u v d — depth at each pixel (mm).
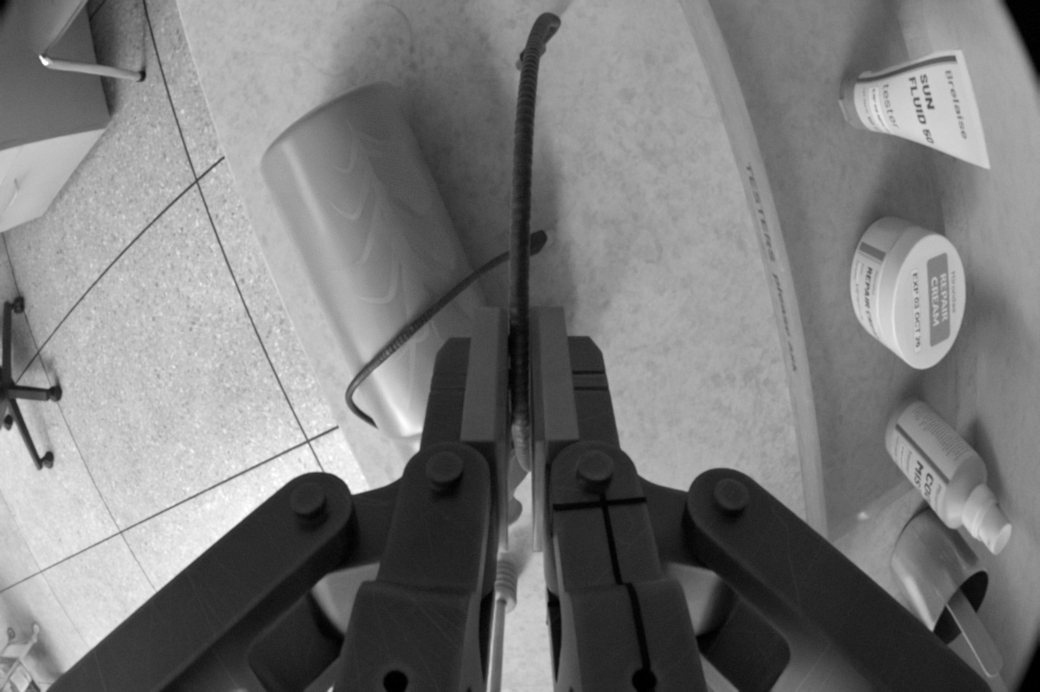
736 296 294
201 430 1390
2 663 1707
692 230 285
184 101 1113
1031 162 169
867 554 346
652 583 55
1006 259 224
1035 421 217
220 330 1293
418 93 271
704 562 66
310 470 1399
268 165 217
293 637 74
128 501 1508
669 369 310
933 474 240
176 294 1270
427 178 242
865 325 270
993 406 276
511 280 102
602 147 275
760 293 292
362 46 264
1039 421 212
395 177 225
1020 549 243
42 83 822
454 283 243
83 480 1509
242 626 55
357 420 330
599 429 87
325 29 261
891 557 347
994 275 244
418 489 72
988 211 232
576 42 259
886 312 234
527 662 385
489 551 77
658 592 53
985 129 206
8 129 707
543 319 104
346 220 219
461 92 270
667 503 75
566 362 94
